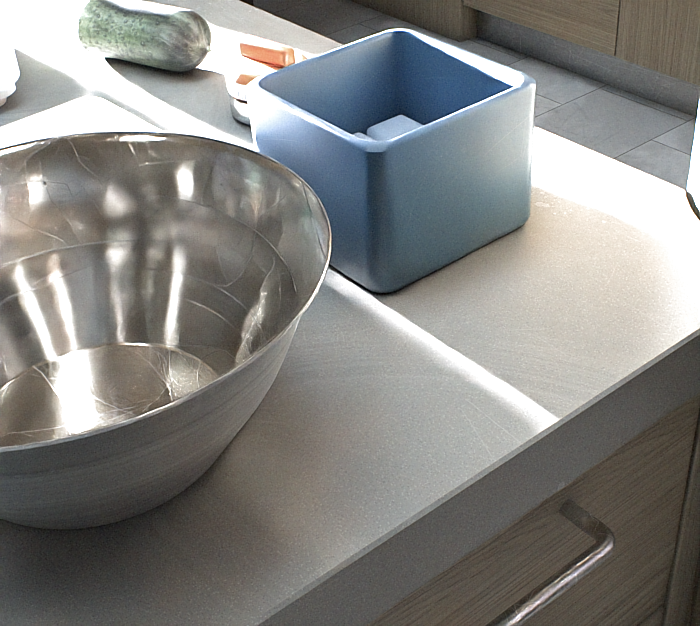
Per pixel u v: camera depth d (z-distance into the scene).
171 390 0.568
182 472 0.462
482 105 0.610
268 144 0.660
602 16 2.796
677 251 0.651
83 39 0.948
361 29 3.438
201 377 0.576
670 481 0.705
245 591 0.459
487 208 0.651
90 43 0.947
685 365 0.593
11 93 0.895
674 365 0.584
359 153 0.581
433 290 0.635
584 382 0.557
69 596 0.463
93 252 0.604
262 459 0.526
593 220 0.687
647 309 0.605
